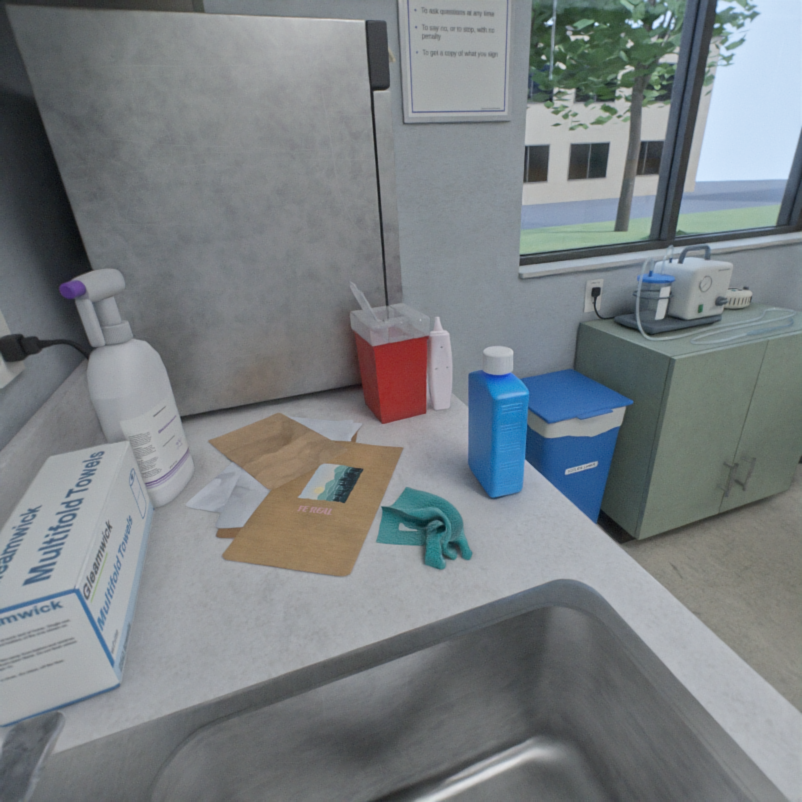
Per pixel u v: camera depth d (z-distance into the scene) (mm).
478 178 1355
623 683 366
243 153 647
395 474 600
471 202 1376
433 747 415
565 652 415
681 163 1682
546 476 1466
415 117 1225
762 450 1623
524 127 1343
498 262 1481
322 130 668
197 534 515
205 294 700
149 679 362
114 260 645
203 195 650
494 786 422
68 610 316
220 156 639
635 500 1560
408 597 421
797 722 310
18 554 351
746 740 302
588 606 399
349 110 669
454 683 397
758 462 1644
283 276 727
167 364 720
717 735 303
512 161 1369
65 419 640
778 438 1628
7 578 329
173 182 633
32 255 696
